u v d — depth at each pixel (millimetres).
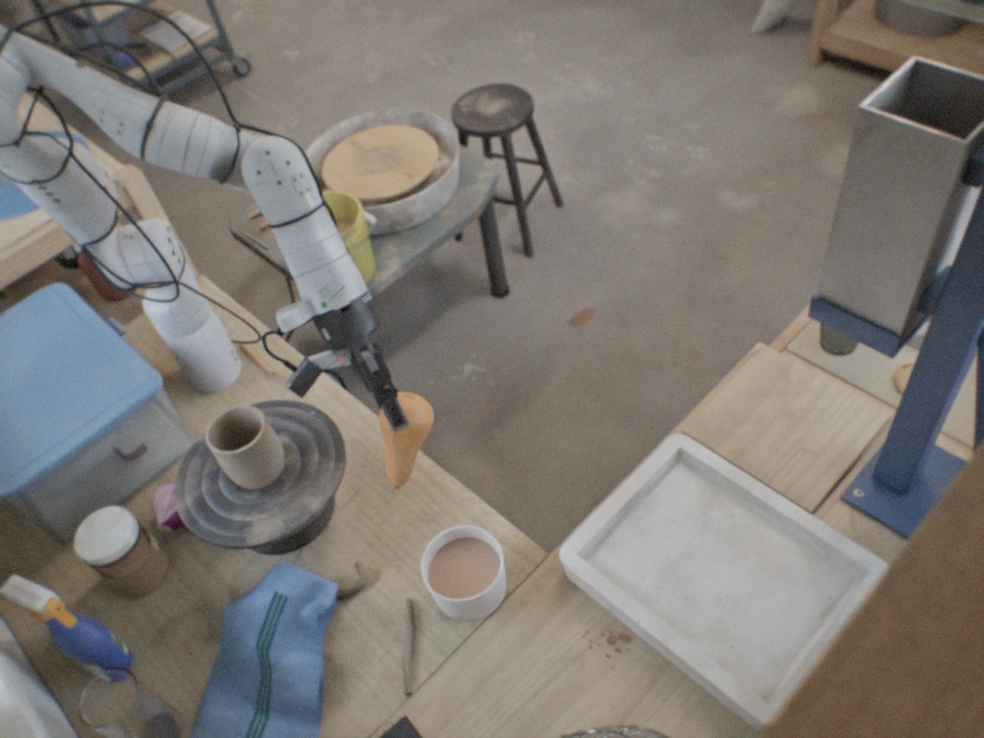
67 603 1257
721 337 2507
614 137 3186
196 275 1690
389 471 1072
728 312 2565
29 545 1331
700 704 1051
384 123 2547
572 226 2901
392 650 1146
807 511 1187
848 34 3134
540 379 2495
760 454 1251
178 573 1265
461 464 2340
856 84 3201
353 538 1264
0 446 1234
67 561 1303
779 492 1209
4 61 878
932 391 1026
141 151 927
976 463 390
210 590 1240
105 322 1378
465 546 1177
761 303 2571
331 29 3993
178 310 1337
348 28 3978
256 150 930
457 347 2617
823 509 1196
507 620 1152
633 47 3560
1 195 1515
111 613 1237
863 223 909
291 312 971
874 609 354
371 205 2415
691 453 1223
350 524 1280
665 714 1049
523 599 1168
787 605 1087
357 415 1412
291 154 939
